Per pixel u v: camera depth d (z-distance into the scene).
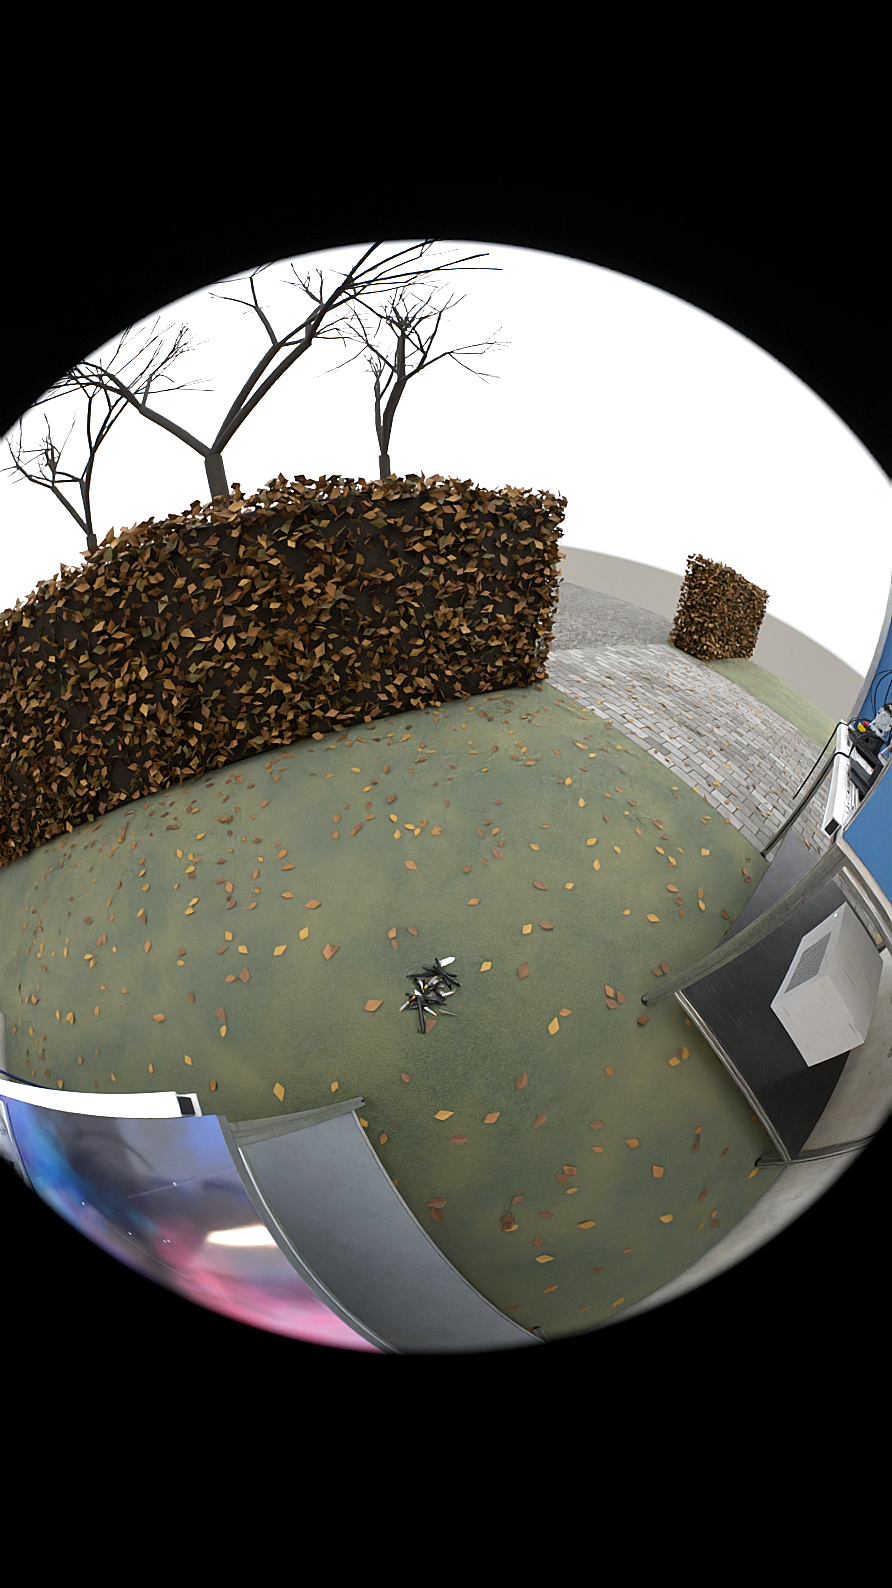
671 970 0.968
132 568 0.891
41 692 0.932
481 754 1.915
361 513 1.272
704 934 1.048
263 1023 0.887
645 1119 0.591
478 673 2.297
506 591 1.940
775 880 0.935
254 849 1.429
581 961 1.048
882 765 0.276
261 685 1.678
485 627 2.041
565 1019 0.903
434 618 1.881
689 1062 0.697
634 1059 0.760
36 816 1.229
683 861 1.326
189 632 1.262
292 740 1.996
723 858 1.313
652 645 3.867
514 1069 0.800
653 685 2.761
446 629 1.965
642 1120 0.592
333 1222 0.317
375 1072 0.802
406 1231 0.314
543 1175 0.520
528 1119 0.673
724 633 3.450
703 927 1.071
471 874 1.341
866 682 0.509
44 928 0.939
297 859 1.395
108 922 1.067
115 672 1.178
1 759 0.888
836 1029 0.299
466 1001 0.975
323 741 2.039
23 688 0.827
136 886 1.232
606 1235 0.275
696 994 0.703
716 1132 0.451
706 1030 0.628
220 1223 0.082
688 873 1.275
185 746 1.599
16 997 0.585
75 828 1.483
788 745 2.167
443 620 1.859
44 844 1.356
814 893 0.347
